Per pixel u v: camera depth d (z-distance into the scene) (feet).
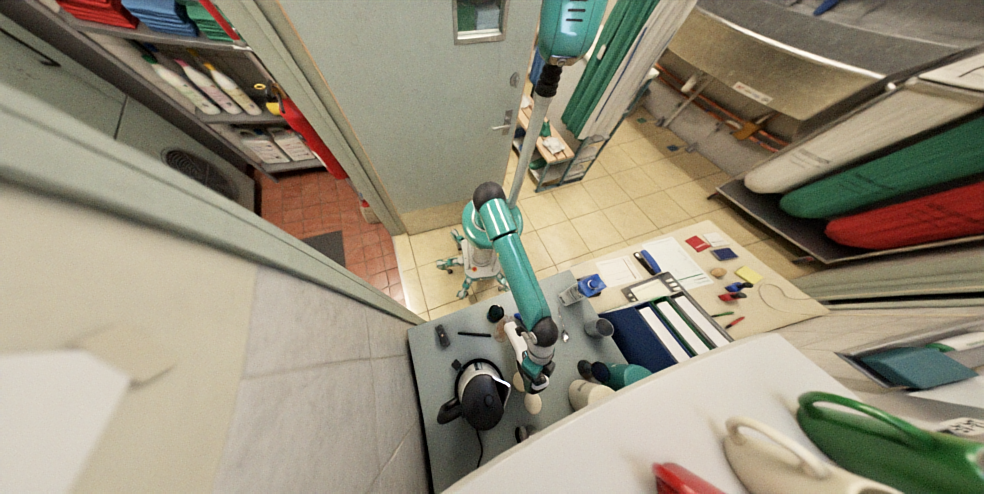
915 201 5.704
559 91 6.690
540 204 7.485
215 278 0.793
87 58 5.006
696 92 8.590
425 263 6.226
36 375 0.511
